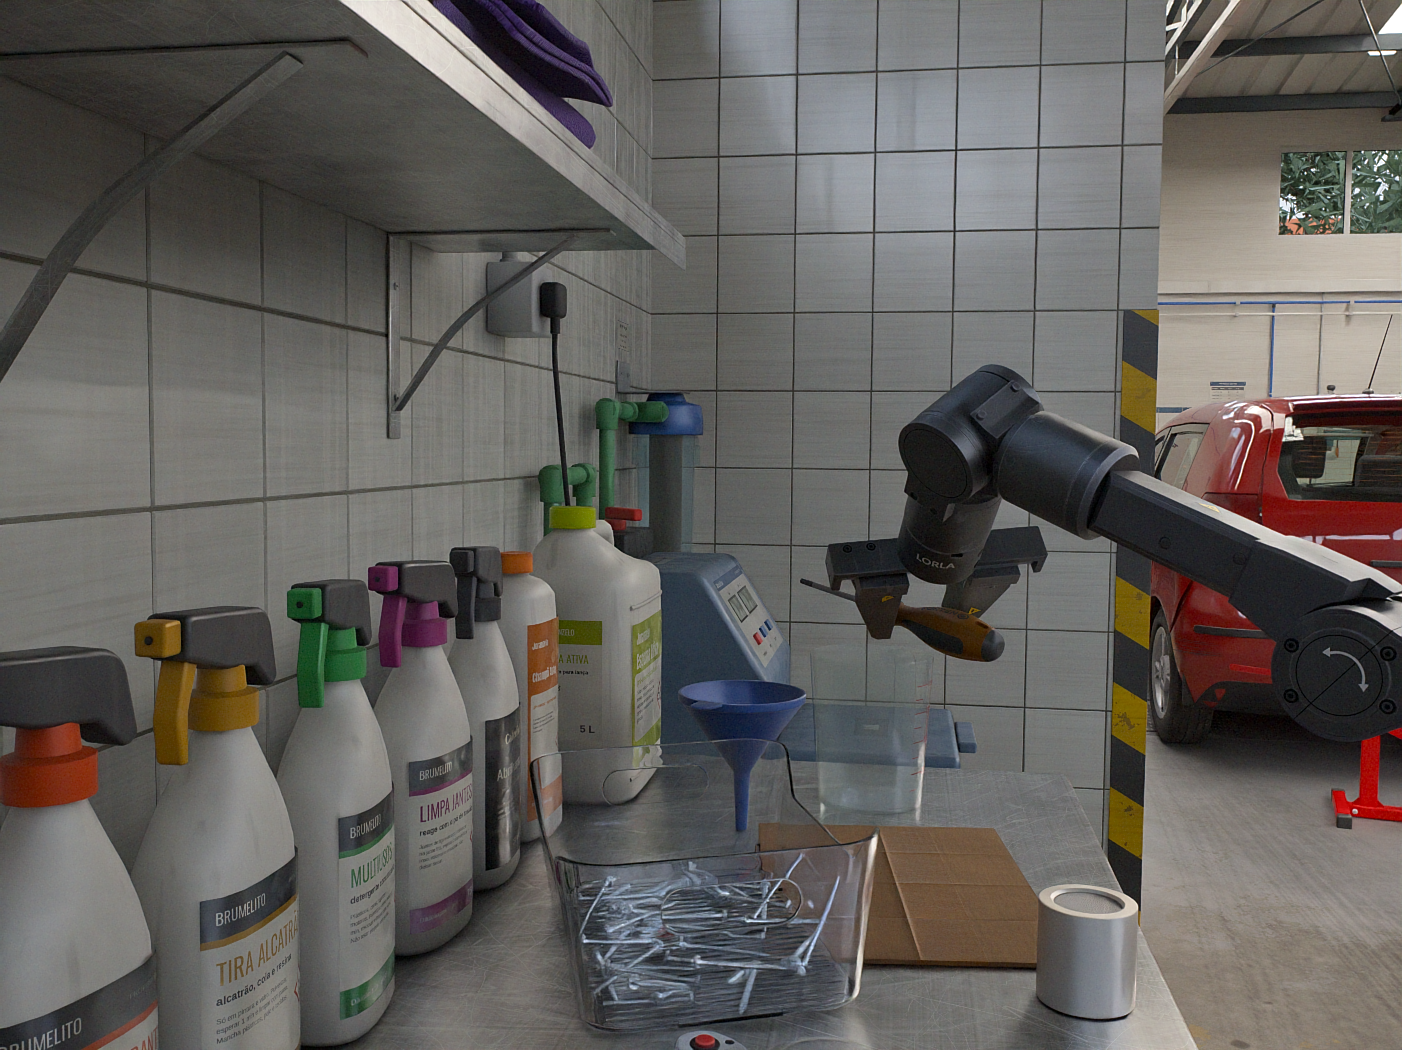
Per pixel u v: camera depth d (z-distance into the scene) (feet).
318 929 2.332
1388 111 34.964
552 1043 2.391
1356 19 30.929
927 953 2.798
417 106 2.472
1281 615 2.020
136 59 2.149
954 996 2.611
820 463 7.974
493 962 2.760
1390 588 2.002
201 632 1.930
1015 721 7.874
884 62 7.766
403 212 3.625
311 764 2.366
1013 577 2.857
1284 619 2.017
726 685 3.884
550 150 2.660
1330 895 11.544
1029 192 7.673
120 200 2.197
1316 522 15.563
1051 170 7.645
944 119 7.728
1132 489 2.210
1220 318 35.992
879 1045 2.395
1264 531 2.134
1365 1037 8.765
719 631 5.652
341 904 2.339
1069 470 2.266
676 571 5.720
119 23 1.993
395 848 2.751
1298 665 1.946
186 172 2.888
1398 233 35.347
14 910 1.542
